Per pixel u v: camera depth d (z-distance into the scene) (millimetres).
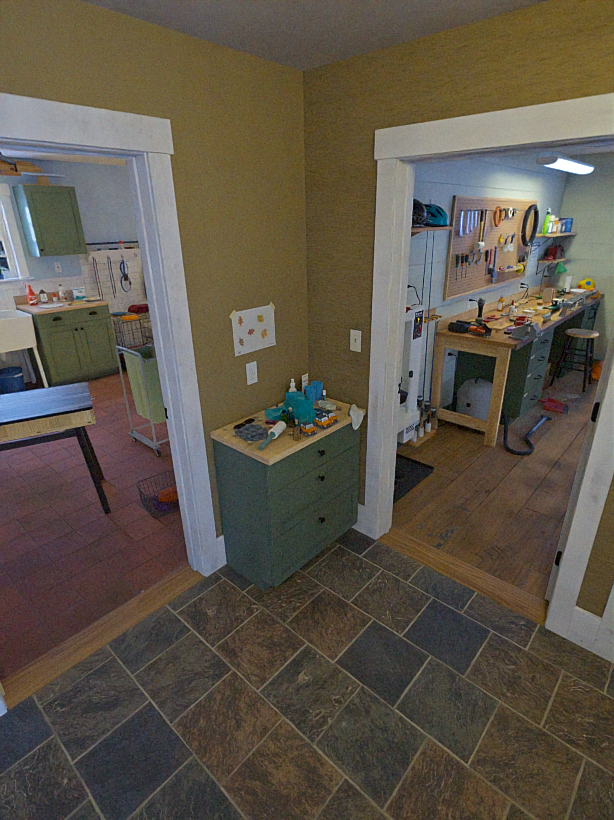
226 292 2097
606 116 1417
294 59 1950
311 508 2329
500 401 3615
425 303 3558
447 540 2705
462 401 3965
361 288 2256
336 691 1854
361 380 2436
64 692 1864
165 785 1553
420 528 2814
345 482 2524
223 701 1821
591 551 1886
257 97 1961
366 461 2569
